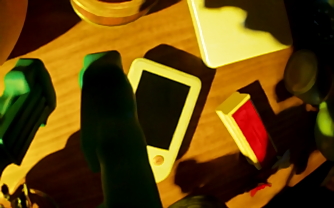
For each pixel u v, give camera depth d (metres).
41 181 0.246
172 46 0.266
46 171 0.246
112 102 0.077
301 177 0.374
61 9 0.223
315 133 0.324
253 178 0.321
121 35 0.248
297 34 0.317
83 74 0.077
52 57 0.230
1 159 0.064
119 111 0.075
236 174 0.322
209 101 0.289
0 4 0.119
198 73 0.280
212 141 0.300
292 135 0.344
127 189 0.054
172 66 0.269
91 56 0.083
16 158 0.069
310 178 1.503
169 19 0.259
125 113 0.075
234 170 0.319
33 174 0.241
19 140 0.070
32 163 0.239
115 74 0.079
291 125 0.339
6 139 0.063
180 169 0.294
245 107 0.265
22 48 0.217
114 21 0.180
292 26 0.311
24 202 0.167
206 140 0.297
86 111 0.072
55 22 0.224
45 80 0.085
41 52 0.225
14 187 0.159
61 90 0.239
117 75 0.079
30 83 0.077
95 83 0.078
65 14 0.226
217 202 0.260
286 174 0.357
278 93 0.320
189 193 0.304
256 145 0.280
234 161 0.316
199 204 0.272
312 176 1.507
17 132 0.070
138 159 0.062
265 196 0.351
